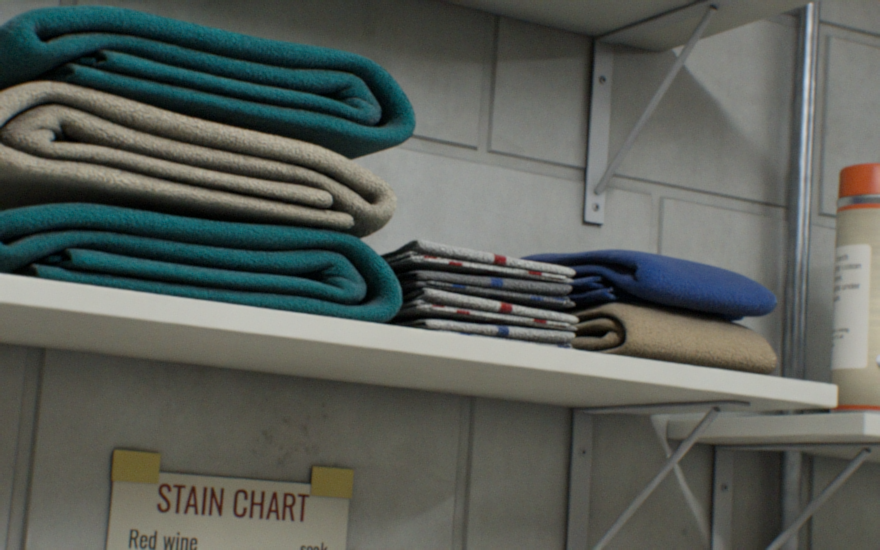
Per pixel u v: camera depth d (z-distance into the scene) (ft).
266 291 4.306
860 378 5.345
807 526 6.148
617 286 4.967
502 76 5.679
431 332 4.432
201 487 5.035
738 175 6.124
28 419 4.835
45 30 4.066
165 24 4.195
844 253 5.443
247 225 4.263
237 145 4.270
